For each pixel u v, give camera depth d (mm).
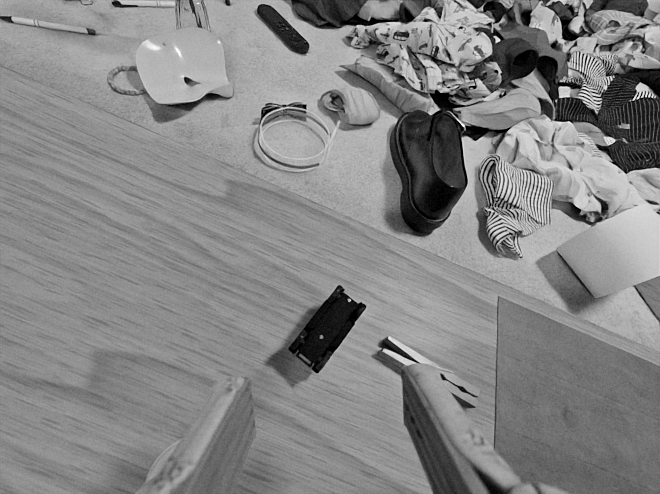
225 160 466
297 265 230
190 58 532
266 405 179
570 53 909
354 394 194
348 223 261
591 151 633
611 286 444
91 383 165
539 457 202
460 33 633
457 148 482
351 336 213
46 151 226
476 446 74
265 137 510
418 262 258
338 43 722
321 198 474
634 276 421
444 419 84
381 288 237
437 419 85
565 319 266
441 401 91
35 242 193
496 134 682
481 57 631
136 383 170
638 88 852
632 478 210
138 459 154
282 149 506
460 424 82
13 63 460
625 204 588
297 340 176
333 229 254
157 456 157
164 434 162
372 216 482
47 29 513
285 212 251
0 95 240
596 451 213
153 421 163
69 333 174
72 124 243
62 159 226
